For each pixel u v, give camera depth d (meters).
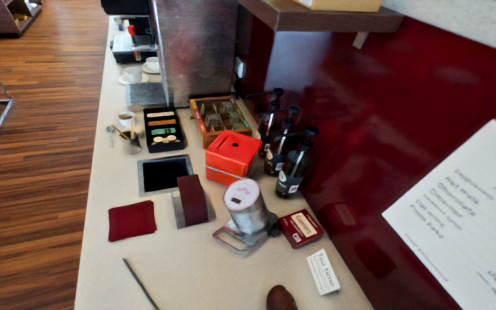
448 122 0.373
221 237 0.702
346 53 0.542
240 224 0.664
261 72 0.985
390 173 0.488
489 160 0.333
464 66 0.342
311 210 0.802
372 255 0.576
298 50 0.714
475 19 0.328
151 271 0.616
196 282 0.608
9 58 3.087
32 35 3.681
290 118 0.710
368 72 0.496
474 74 0.333
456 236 0.391
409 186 0.454
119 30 1.844
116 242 0.661
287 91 0.815
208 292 0.594
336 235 0.697
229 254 0.668
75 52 3.399
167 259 0.642
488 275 0.358
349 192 0.613
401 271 0.505
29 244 1.446
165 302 0.569
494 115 0.320
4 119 2.212
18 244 1.439
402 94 0.435
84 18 4.473
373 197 0.541
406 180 0.458
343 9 0.378
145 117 1.012
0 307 1.211
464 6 0.337
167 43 0.906
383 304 0.570
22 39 3.541
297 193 0.849
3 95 2.501
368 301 0.615
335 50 0.572
